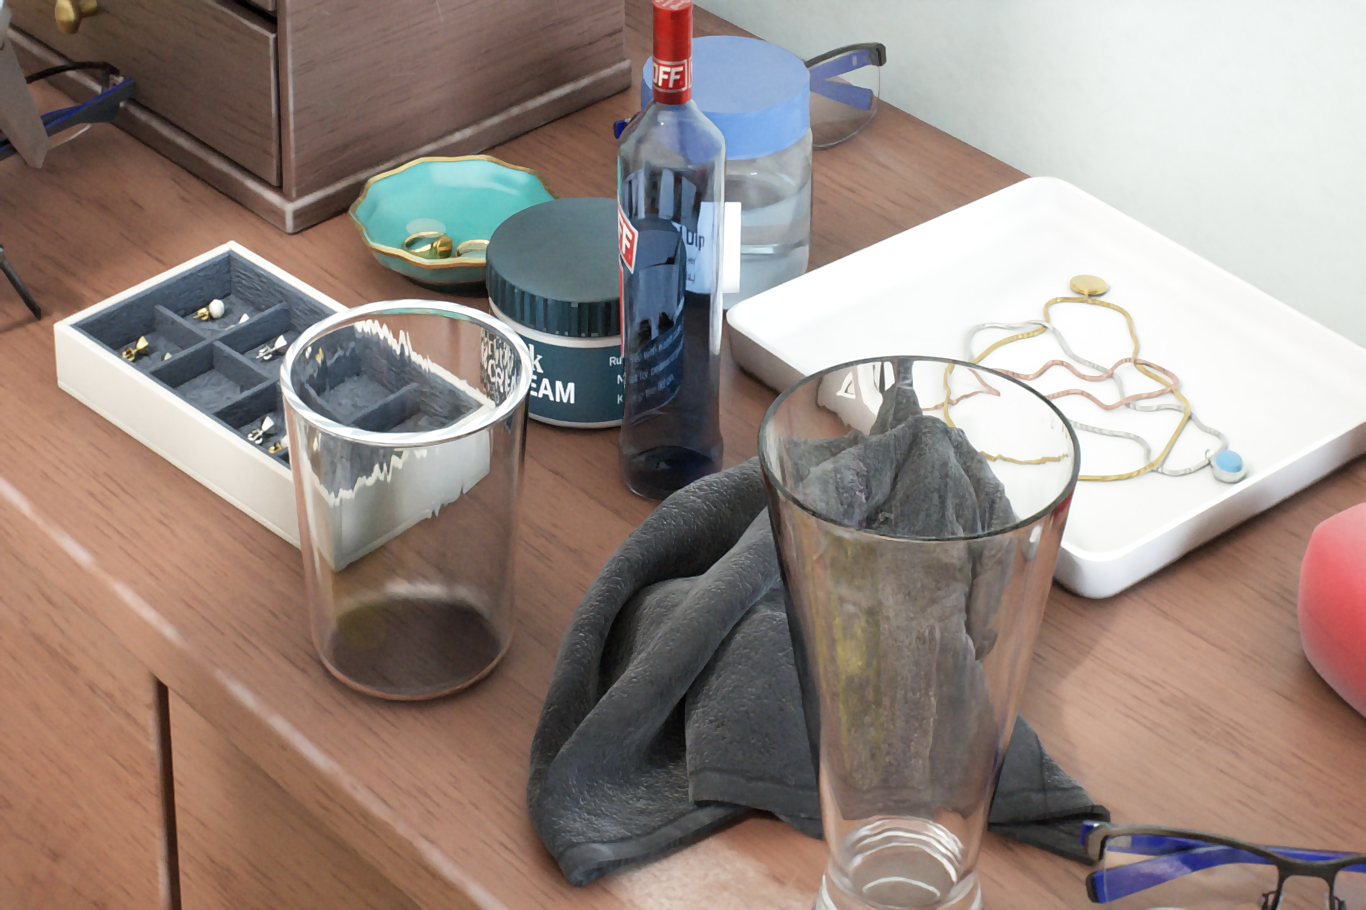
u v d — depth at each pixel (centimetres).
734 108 129.6
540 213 128.0
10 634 126.1
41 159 139.4
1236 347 129.8
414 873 103.5
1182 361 128.8
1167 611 114.7
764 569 107.7
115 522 118.4
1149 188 140.3
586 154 144.5
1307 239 134.0
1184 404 126.0
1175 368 128.3
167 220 138.6
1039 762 104.4
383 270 135.1
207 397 124.6
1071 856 102.6
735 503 113.4
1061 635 113.3
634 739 104.6
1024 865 102.4
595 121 147.3
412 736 107.8
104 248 136.3
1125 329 130.9
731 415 125.7
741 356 127.8
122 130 145.9
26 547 119.8
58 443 123.0
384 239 135.2
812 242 137.8
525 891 101.0
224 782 115.2
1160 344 130.0
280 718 108.5
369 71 138.8
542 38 145.8
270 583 115.3
